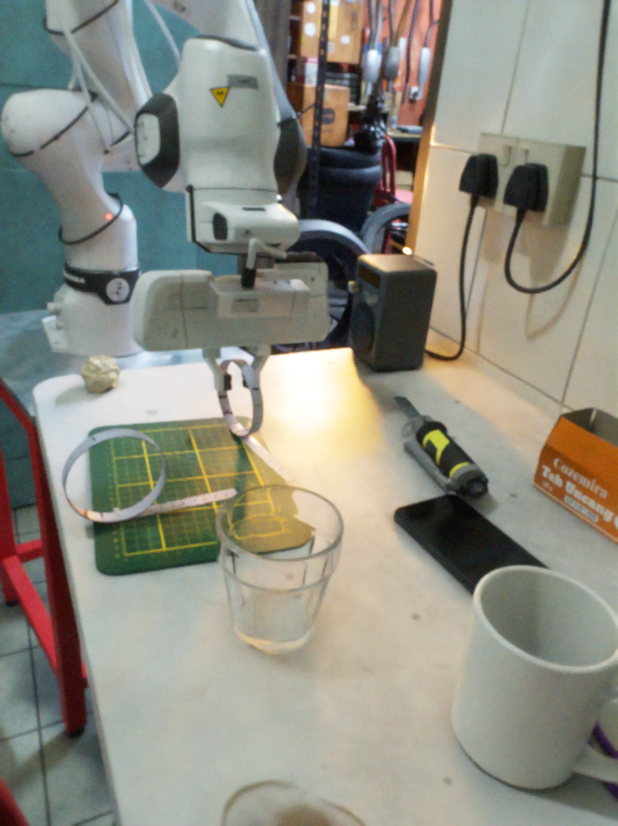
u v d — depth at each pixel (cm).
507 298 86.8
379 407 80.6
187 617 47.5
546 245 79.7
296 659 44.8
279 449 69.7
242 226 56.6
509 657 34.5
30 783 112.9
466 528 58.0
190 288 62.5
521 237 83.3
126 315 109.7
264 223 57.3
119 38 92.1
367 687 43.2
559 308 79.1
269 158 62.1
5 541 139.7
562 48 74.4
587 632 39.2
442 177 95.8
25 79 138.2
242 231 56.7
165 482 56.3
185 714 40.4
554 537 59.5
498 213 86.4
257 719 40.5
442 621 49.0
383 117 544.3
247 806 35.8
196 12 73.3
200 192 60.8
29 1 133.3
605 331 73.6
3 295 153.4
